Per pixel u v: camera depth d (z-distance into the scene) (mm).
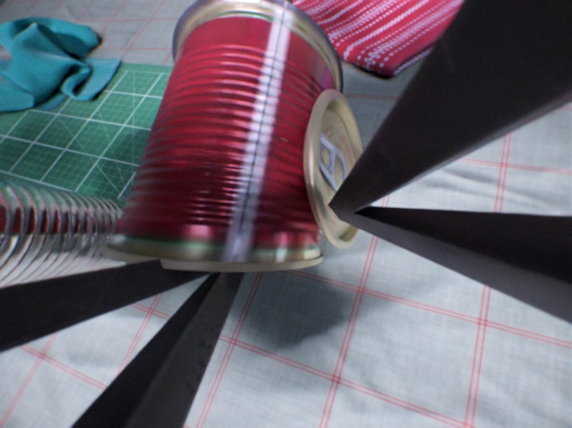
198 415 101
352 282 108
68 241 84
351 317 103
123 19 223
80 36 200
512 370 87
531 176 109
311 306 107
